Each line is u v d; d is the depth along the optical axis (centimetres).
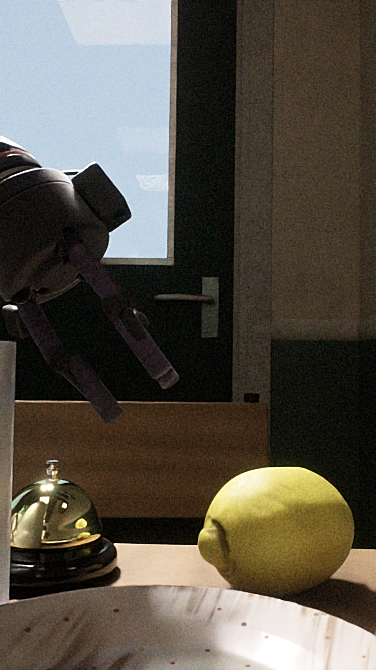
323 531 34.5
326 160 148.8
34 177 40.1
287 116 149.6
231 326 154.9
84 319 156.0
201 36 159.0
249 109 149.5
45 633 27.9
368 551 45.3
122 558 42.8
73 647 27.6
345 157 148.7
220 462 83.7
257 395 86.3
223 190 156.7
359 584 38.5
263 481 35.8
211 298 149.5
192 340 154.9
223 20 159.0
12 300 41.3
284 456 145.4
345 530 35.7
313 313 146.9
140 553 44.0
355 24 150.3
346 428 145.3
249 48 150.5
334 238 147.7
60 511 37.8
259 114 149.2
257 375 146.0
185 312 155.4
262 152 148.7
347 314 146.7
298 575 34.0
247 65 150.3
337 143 148.9
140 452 83.2
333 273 147.3
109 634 28.6
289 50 150.4
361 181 146.3
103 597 30.9
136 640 28.4
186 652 27.6
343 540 35.5
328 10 150.7
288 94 149.9
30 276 40.4
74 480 81.8
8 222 38.8
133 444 83.3
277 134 149.4
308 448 145.3
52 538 37.0
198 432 84.2
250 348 146.4
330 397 145.8
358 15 150.4
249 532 33.9
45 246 38.5
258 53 150.0
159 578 39.0
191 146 157.5
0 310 156.7
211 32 159.0
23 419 82.8
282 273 147.6
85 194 41.6
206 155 157.3
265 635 28.0
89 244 42.0
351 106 149.3
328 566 35.0
